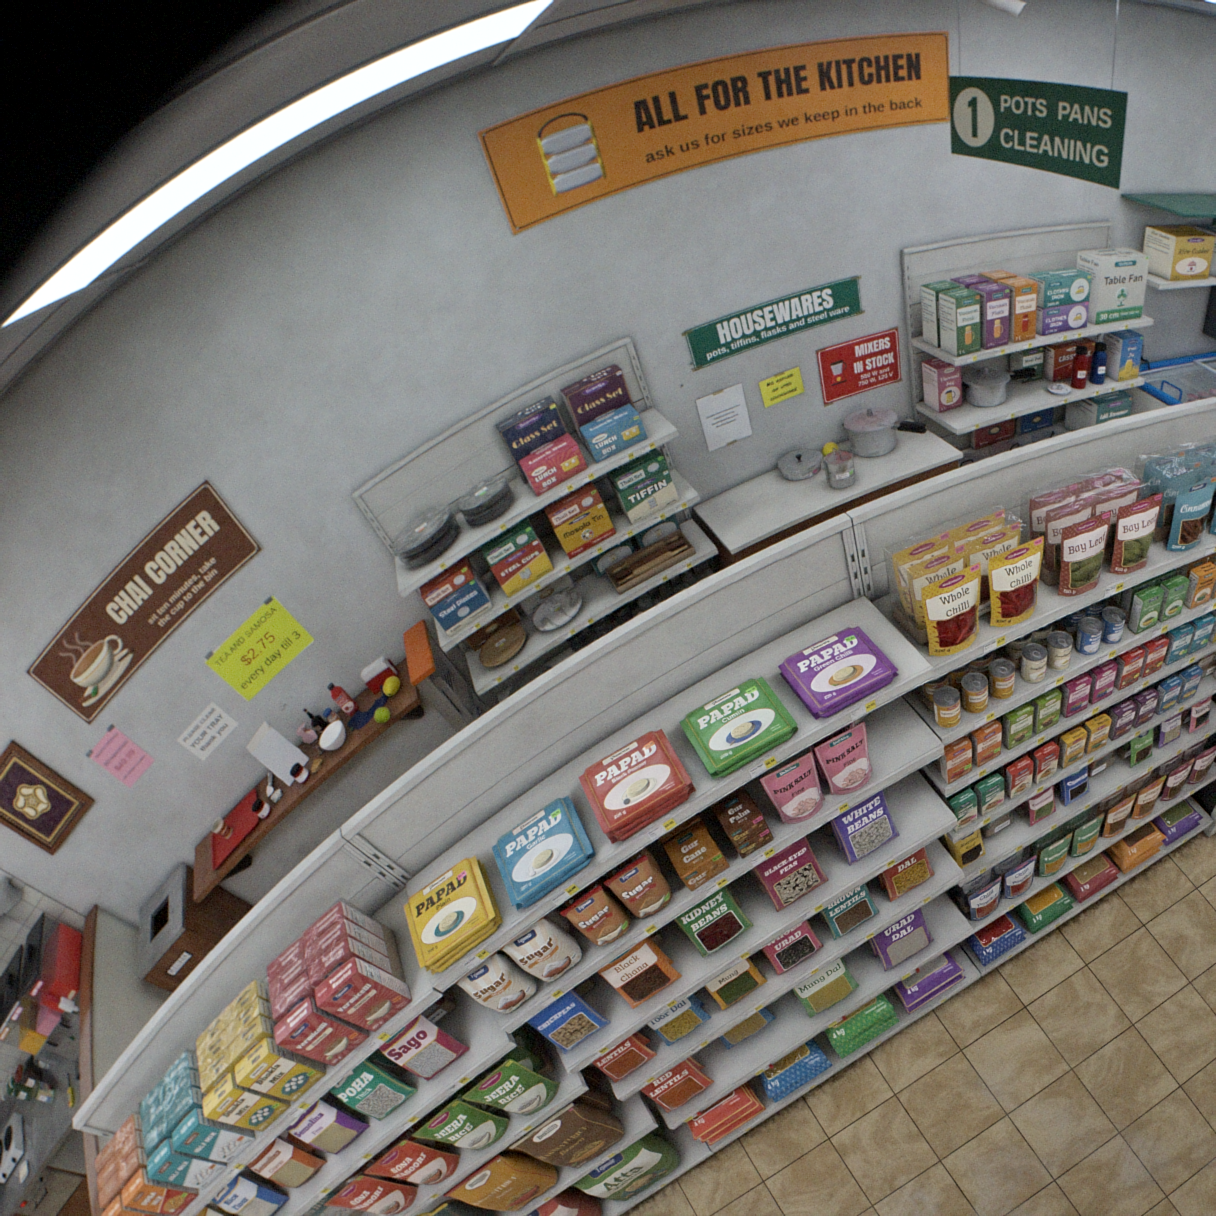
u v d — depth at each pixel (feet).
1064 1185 8.782
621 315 6.088
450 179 3.330
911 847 6.242
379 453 5.529
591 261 5.221
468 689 8.956
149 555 4.023
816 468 9.368
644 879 4.677
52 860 5.003
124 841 5.998
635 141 4.096
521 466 6.571
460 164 3.244
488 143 3.205
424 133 2.686
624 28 2.741
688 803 4.414
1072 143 3.743
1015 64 4.817
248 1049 3.330
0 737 3.435
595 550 7.897
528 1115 5.719
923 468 9.463
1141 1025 9.453
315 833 8.921
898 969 8.035
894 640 4.840
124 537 3.610
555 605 8.691
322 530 5.720
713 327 6.939
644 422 7.287
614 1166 7.352
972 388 9.378
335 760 7.460
